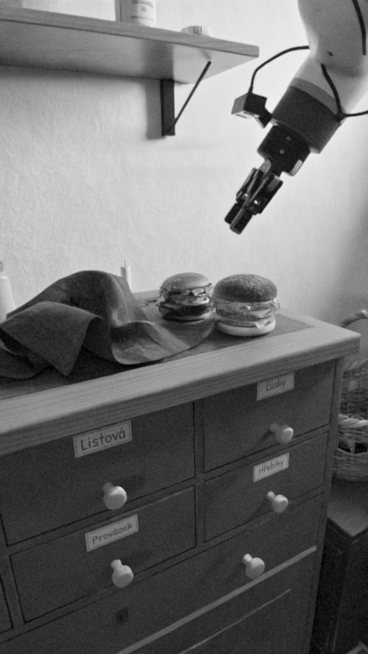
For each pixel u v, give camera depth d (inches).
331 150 45.21
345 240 49.66
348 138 46.01
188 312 28.49
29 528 18.82
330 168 45.76
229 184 39.96
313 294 49.17
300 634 33.38
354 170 47.64
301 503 28.62
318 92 23.28
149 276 38.22
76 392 19.24
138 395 19.05
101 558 21.27
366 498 36.50
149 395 19.31
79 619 21.56
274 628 30.85
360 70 22.33
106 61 28.49
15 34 22.69
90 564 21.02
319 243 47.66
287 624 31.93
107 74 31.79
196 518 23.92
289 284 46.90
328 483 29.59
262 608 29.33
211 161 38.43
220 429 23.09
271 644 31.27
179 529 23.47
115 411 18.63
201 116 36.85
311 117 23.76
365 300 54.23
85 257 34.91
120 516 21.21
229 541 25.85
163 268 38.71
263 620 29.81
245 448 24.44
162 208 37.21
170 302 29.02
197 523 24.05
